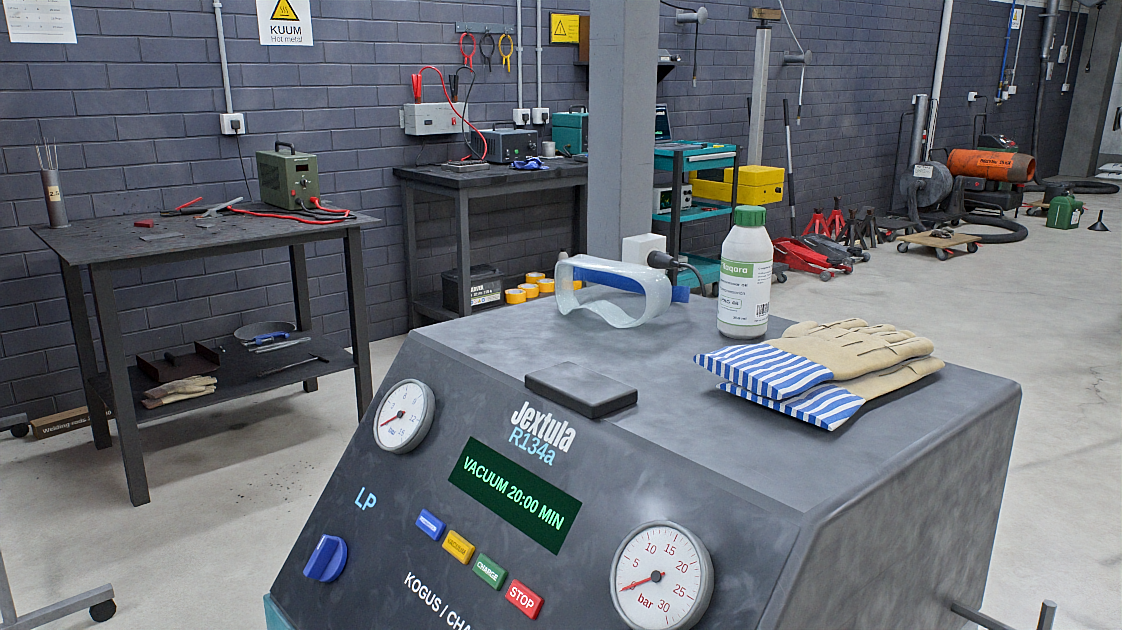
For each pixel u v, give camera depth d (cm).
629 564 60.6
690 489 61.5
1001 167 716.4
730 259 88.2
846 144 678.5
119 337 240.8
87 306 318.8
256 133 347.6
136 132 316.3
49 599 211.4
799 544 54.6
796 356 76.0
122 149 314.4
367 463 88.1
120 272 324.0
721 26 536.2
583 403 70.1
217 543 236.3
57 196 267.1
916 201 706.1
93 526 245.1
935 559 72.2
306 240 274.6
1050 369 373.2
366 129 381.6
